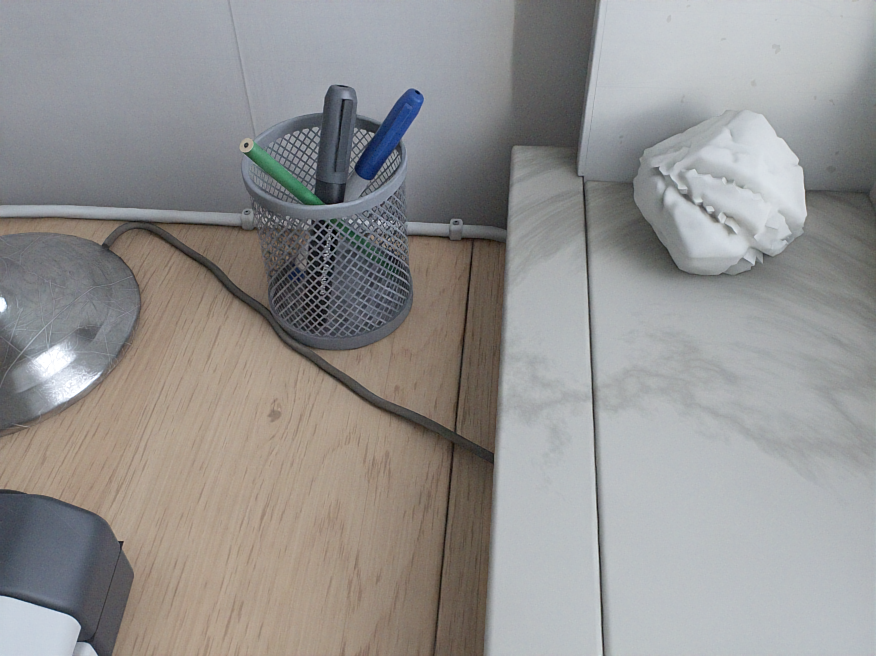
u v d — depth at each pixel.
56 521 0.330
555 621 0.297
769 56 0.411
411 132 0.530
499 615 0.298
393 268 0.499
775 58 0.412
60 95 0.533
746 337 0.387
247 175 0.419
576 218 0.446
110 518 0.401
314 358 0.463
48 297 0.463
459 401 0.448
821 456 0.343
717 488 0.333
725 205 0.377
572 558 0.313
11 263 0.469
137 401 0.449
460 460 0.422
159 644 0.359
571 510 0.327
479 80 0.501
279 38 0.493
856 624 0.295
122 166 0.569
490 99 0.509
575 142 0.525
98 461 0.423
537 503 0.329
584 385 0.369
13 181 0.586
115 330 0.470
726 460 0.342
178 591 0.376
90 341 0.459
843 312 0.398
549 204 0.455
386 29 0.483
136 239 0.539
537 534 0.320
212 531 0.396
